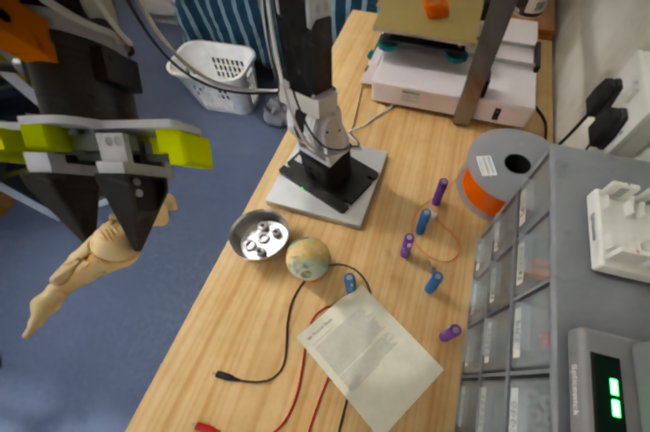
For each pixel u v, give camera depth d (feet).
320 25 1.033
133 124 0.598
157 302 4.241
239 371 1.397
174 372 1.391
